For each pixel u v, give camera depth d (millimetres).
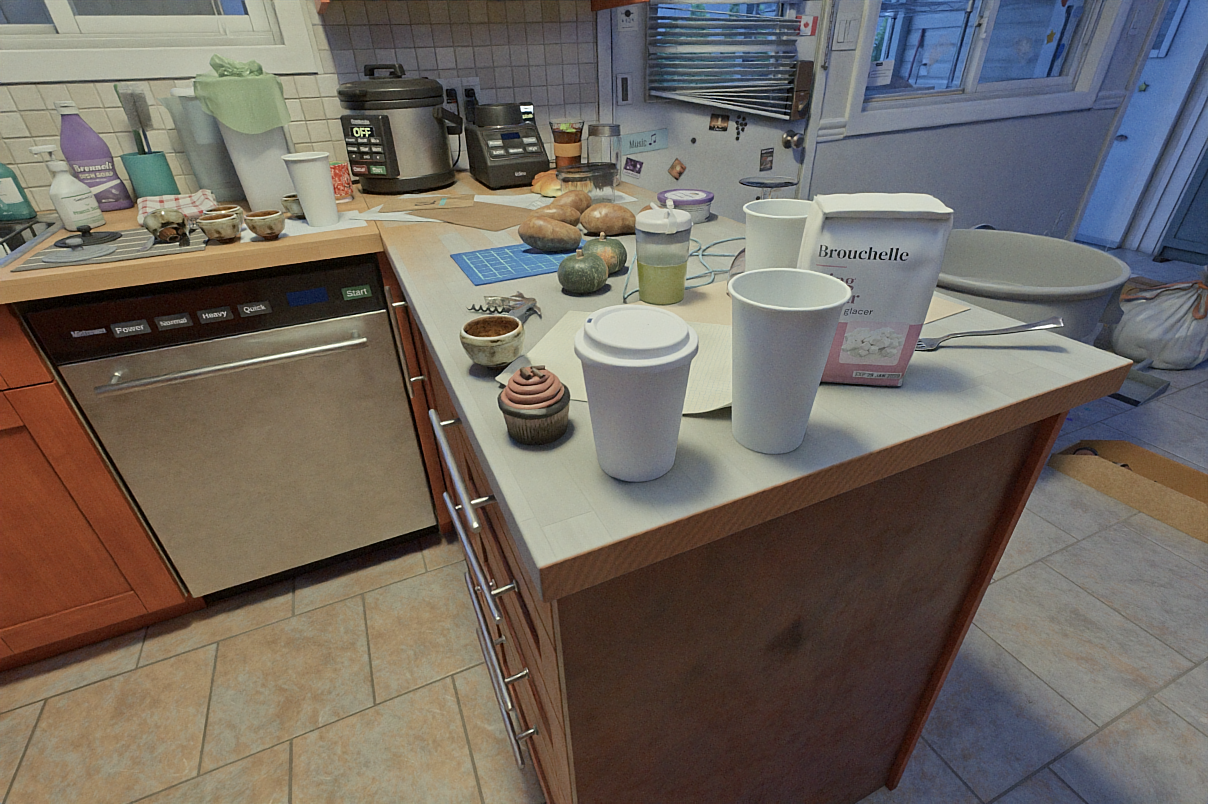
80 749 1216
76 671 1373
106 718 1271
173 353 1147
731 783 795
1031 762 1132
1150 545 1598
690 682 622
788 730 791
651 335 411
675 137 2014
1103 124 2903
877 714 904
